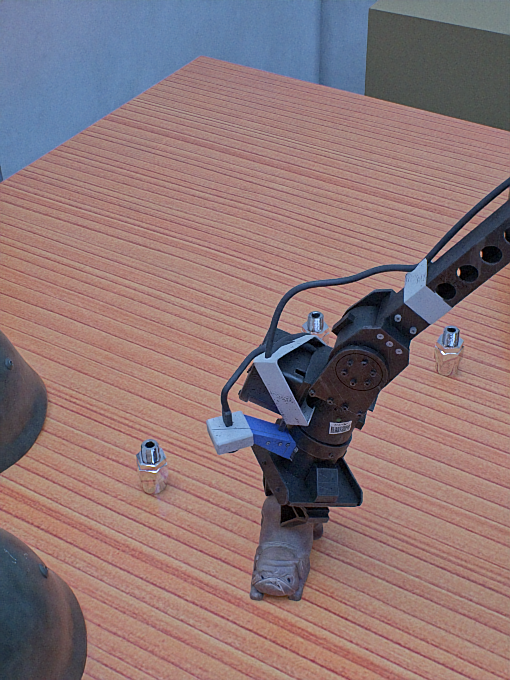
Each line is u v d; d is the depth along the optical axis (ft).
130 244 5.310
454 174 5.793
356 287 4.991
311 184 5.737
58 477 4.061
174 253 5.241
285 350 3.279
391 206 5.547
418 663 3.391
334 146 6.063
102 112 7.239
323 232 5.365
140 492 3.992
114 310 4.884
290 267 5.129
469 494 3.955
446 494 3.957
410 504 3.921
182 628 3.511
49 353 4.648
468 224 5.399
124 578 3.677
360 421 3.402
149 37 7.459
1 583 3.094
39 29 6.429
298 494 3.418
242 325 4.779
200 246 5.285
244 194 5.668
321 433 3.386
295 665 3.393
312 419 3.384
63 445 4.197
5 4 6.111
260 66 9.007
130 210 5.562
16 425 4.120
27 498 3.979
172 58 7.793
